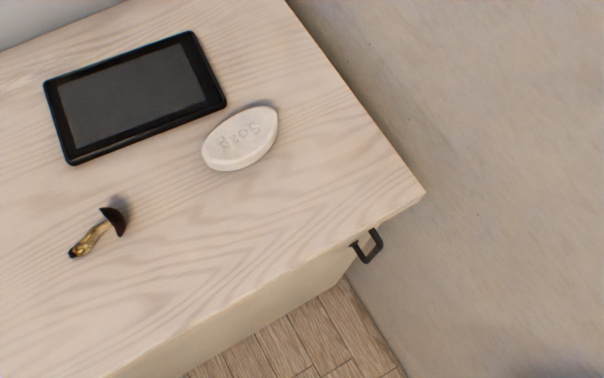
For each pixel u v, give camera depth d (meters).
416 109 0.497
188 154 0.478
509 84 0.354
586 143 0.315
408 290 0.823
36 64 0.521
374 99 0.577
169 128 0.483
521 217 0.421
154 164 0.473
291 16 0.549
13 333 0.409
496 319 0.565
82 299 0.421
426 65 0.441
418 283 0.758
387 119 0.571
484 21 0.346
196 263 0.434
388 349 1.188
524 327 0.513
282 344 1.198
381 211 0.454
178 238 0.443
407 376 1.163
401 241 0.735
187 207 0.455
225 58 0.525
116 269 0.431
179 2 0.557
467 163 0.458
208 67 0.506
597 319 0.394
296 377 1.167
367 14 0.494
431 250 0.644
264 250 0.439
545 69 0.316
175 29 0.541
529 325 0.501
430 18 0.402
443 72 0.422
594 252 0.358
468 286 0.592
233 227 0.448
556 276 0.416
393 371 1.173
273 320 1.113
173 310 0.417
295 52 0.529
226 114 0.497
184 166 0.473
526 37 0.318
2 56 0.525
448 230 0.567
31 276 0.429
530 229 0.418
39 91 0.507
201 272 0.430
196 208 0.455
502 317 0.549
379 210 0.455
